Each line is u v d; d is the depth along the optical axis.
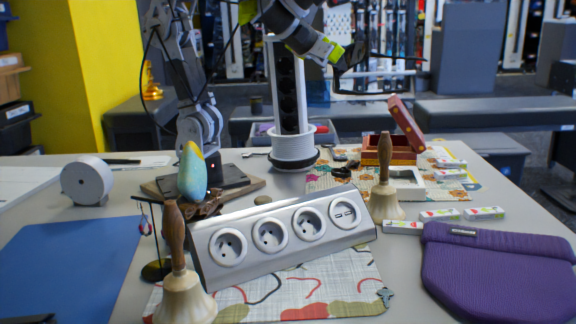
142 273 0.639
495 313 0.512
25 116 2.591
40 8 2.524
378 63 6.614
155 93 3.178
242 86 6.504
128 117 2.850
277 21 0.748
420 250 0.681
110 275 0.643
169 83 4.687
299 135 0.979
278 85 0.987
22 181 0.999
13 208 0.888
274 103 0.995
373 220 0.715
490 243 0.647
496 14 4.957
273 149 1.027
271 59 0.960
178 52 0.829
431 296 0.574
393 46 8.742
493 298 0.538
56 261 0.685
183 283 0.524
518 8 6.331
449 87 5.335
